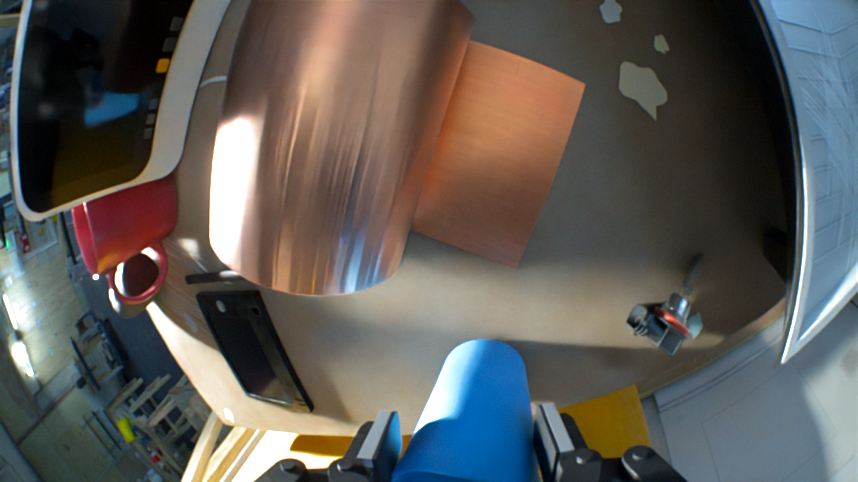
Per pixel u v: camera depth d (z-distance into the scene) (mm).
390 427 112
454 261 175
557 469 83
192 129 185
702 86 104
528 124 140
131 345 2404
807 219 52
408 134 94
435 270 180
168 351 1959
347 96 77
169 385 2312
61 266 2529
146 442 1161
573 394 191
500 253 167
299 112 76
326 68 72
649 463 61
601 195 144
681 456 703
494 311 181
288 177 84
